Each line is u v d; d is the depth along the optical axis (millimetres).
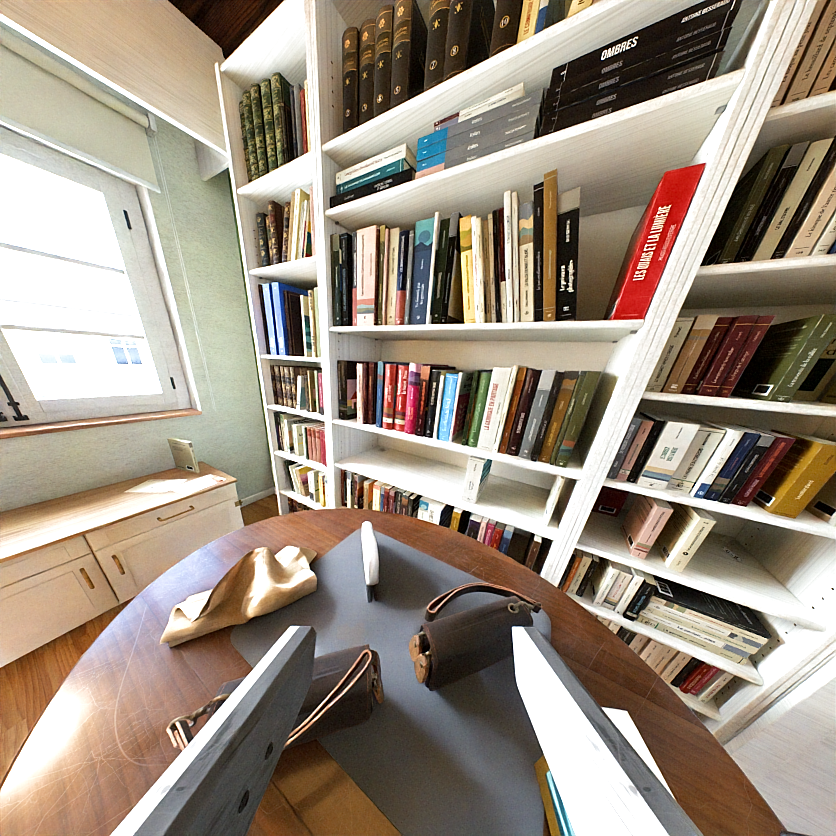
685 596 535
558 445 550
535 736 298
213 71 832
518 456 603
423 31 509
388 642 389
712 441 430
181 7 837
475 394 622
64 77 759
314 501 1125
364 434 1050
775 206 332
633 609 563
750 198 341
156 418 1153
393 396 740
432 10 449
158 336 1155
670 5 337
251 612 393
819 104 289
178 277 1114
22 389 895
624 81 360
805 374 355
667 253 385
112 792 247
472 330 567
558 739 54
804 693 428
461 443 688
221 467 1478
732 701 517
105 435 1051
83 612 862
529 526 625
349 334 832
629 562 528
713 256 389
